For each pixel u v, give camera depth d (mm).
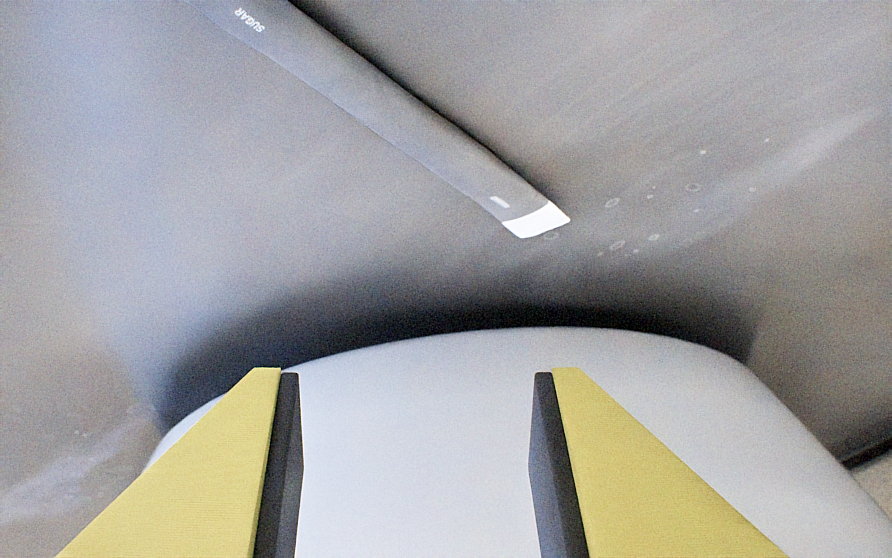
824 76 216
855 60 212
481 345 272
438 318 292
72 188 224
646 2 193
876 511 270
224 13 176
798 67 213
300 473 128
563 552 103
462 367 265
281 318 283
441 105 214
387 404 258
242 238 248
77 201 228
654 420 253
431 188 239
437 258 265
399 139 211
